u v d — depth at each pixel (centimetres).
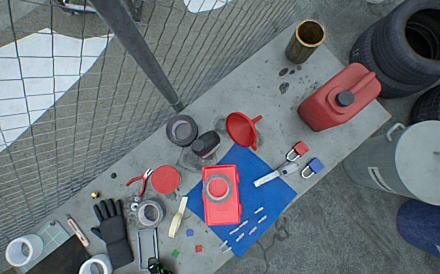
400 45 136.6
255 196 79.1
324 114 67.6
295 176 80.1
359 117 83.0
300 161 80.8
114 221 75.4
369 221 163.9
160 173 71.4
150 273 75.8
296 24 88.3
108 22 35.7
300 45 74.5
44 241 77.1
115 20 35.4
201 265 76.0
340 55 182.1
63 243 76.8
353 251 161.1
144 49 46.0
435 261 159.9
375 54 153.4
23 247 76.8
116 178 80.3
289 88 84.7
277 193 79.2
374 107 83.5
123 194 79.5
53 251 76.4
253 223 77.8
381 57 149.2
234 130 81.6
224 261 76.2
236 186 75.7
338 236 162.6
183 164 80.9
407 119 174.4
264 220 77.9
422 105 164.3
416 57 135.1
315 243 162.0
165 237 77.4
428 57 174.5
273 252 161.3
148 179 80.2
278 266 159.9
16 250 74.9
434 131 114.0
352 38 184.1
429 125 115.2
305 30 79.6
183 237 77.3
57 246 76.8
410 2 140.3
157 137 82.3
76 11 180.1
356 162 151.2
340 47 183.1
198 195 79.2
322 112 67.8
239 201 78.9
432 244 134.8
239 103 83.9
